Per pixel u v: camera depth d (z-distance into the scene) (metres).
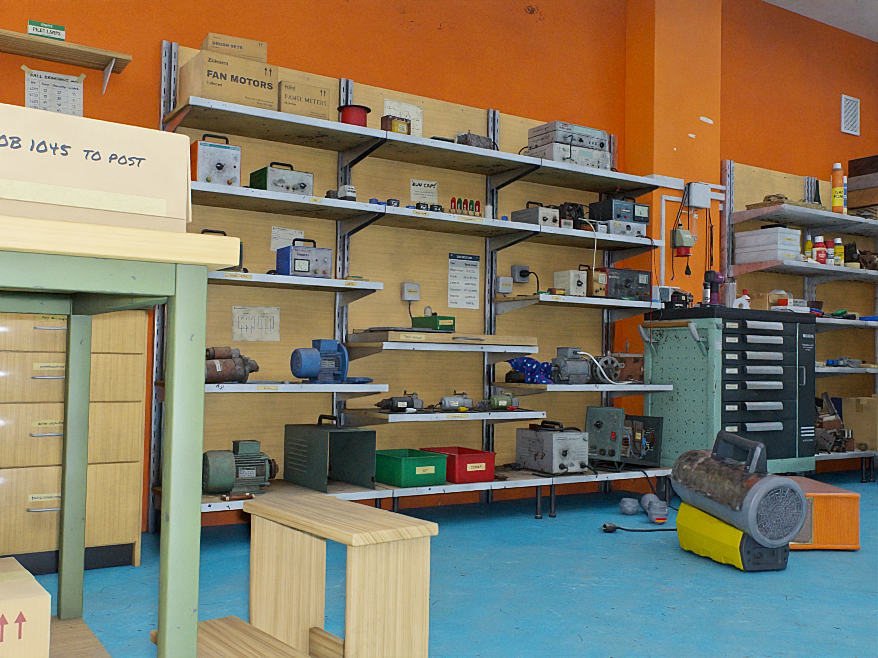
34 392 2.687
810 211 5.079
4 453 2.640
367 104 3.961
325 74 3.888
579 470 3.985
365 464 3.489
